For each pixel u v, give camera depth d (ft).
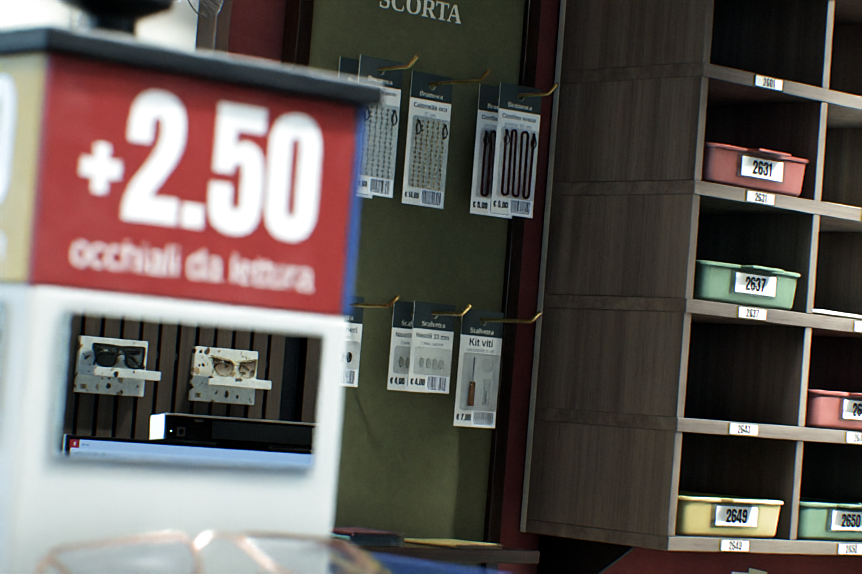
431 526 9.689
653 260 9.653
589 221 9.929
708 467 10.282
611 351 9.778
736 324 10.238
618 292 9.777
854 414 10.156
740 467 10.153
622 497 9.665
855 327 10.148
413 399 9.617
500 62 9.877
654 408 9.581
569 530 9.863
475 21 9.787
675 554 10.682
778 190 9.855
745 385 10.172
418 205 9.615
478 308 9.825
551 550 10.082
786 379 10.014
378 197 9.485
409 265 9.591
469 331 9.666
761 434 9.797
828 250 10.808
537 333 10.094
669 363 9.544
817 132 10.005
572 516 9.857
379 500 9.516
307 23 9.216
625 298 9.746
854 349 10.655
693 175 9.536
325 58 9.307
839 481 10.653
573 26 10.092
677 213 9.581
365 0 9.426
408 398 9.601
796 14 10.139
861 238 10.679
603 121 9.920
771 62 10.217
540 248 10.135
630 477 9.643
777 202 9.832
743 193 9.703
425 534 9.669
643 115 9.759
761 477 10.066
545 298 10.077
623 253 9.775
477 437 9.835
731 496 10.122
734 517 9.718
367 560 2.805
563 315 9.992
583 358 9.888
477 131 9.678
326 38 9.308
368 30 9.438
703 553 10.795
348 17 9.374
